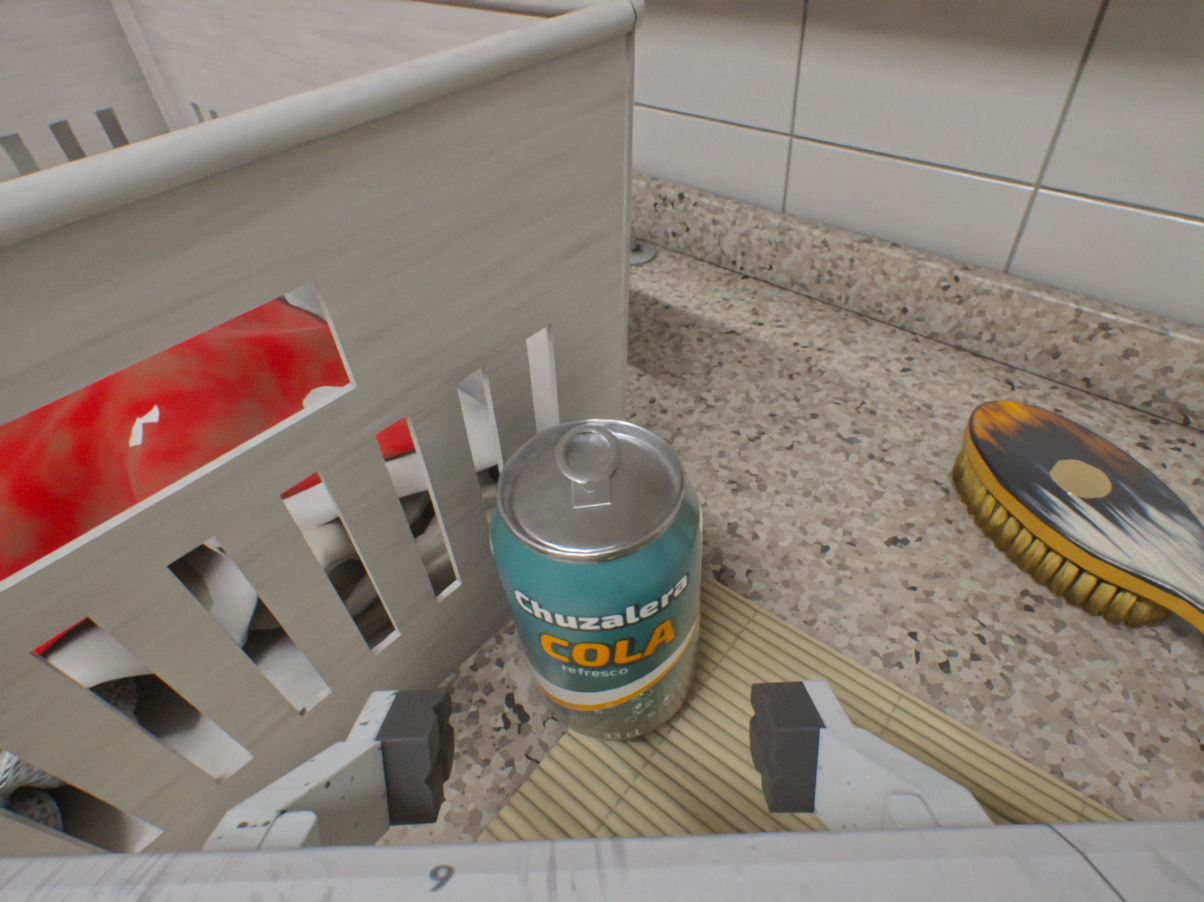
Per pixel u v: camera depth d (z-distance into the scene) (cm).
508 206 18.5
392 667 24.6
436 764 12.3
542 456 20.6
